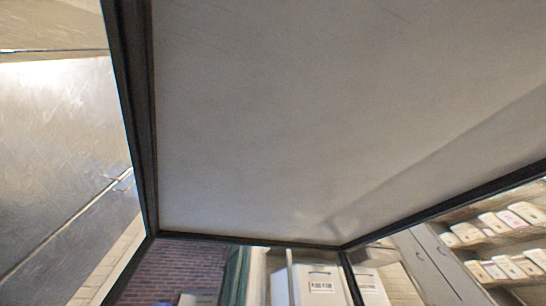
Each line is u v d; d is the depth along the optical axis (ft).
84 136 2.026
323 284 4.157
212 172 1.835
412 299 6.406
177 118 1.337
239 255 6.170
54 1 3.339
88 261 3.192
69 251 2.571
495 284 5.506
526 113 1.369
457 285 5.810
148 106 1.166
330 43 0.991
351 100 1.256
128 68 0.977
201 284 11.666
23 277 1.981
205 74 1.102
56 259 2.377
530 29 0.961
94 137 2.176
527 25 0.948
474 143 1.600
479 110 1.340
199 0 0.846
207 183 1.981
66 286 2.842
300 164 1.769
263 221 2.788
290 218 2.725
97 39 2.255
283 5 0.866
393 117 1.371
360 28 0.942
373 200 2.353
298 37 0.967
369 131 1.470
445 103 1.289
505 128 1.477
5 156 1.378
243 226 2.921
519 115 1.382
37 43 1.573
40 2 2.900
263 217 2.677
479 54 1.049
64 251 2.468
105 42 2.262
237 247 6.852
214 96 1.212
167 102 1.238
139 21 0.817
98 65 1.842
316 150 1.625
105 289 4.068
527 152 1.706
